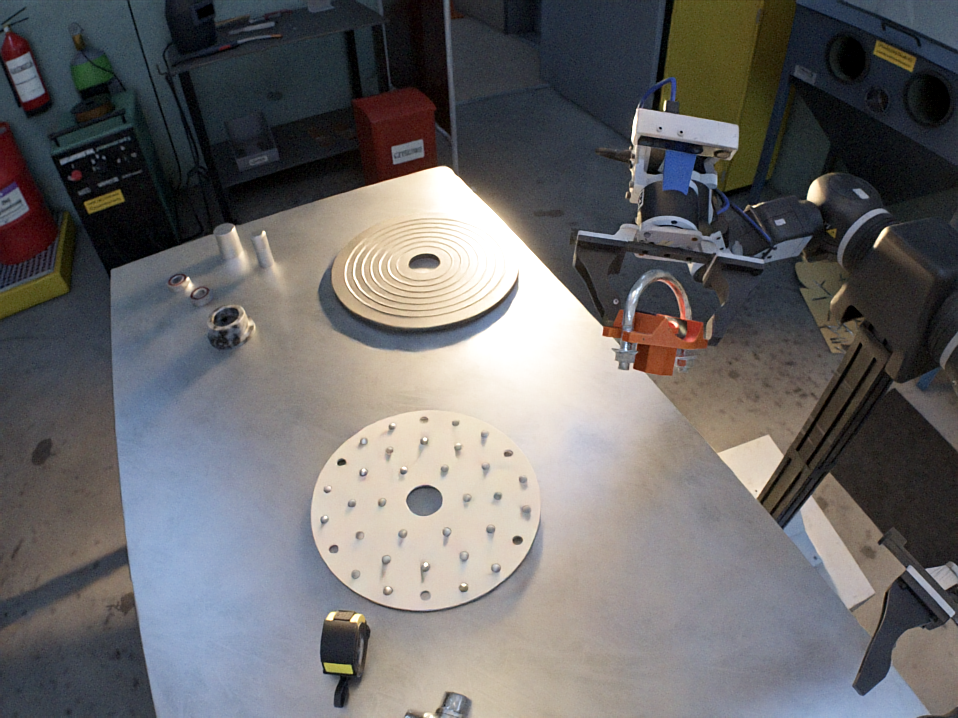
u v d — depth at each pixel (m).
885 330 0.636
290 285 1.091
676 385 2.044
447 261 1.100
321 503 0.761
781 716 0.545
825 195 0.695
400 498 0.764
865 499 1.666
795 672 0.577
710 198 0.640
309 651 0.631
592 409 0.863
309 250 1.166
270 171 2.770
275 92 3.072
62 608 1.507
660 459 0.797
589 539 0.720
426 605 0.661
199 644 0.633
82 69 2.316
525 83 4.015
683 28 2.607
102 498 1.785
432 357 0.949
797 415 1.921
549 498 0.764
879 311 0.639
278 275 1.114
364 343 0.976
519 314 1.010
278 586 0.688
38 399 2.102
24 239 2.496
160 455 0.829
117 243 2.432
